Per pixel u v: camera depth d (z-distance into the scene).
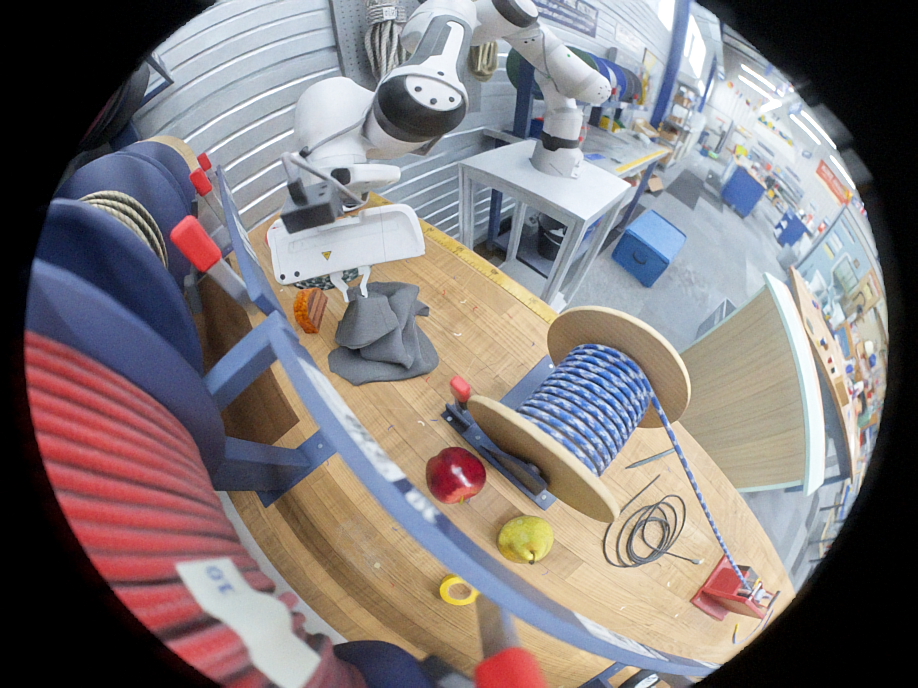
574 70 0.330
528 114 0.785
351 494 0.345
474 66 0.568
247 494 0.328
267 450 0.277
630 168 0.834
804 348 0.374
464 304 0.495
